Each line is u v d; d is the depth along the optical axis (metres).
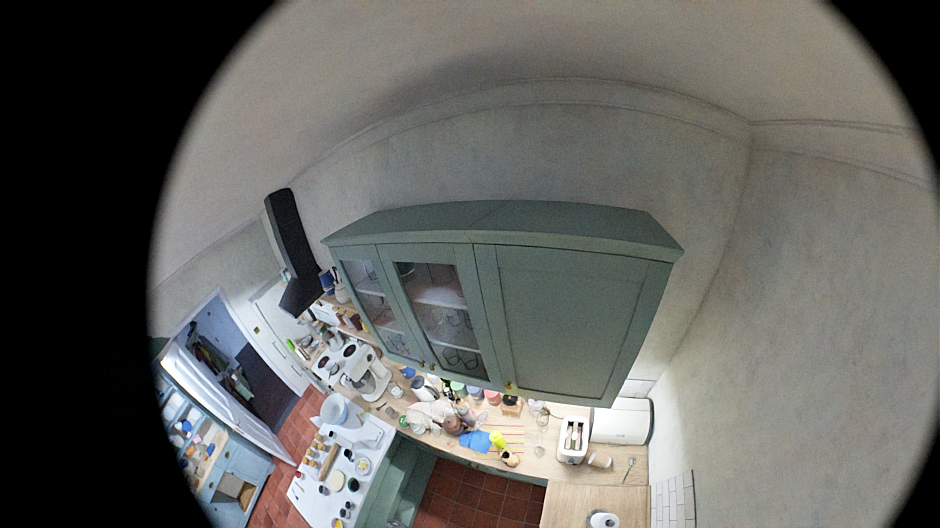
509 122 0.569
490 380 0.899
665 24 0.117
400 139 0.608
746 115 0.317
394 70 0.209
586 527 0.751
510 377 0.850
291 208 0.780
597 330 0.626
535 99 0.504
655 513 0.709
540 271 0.536
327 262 1.123
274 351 1.309
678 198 0.633
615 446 1.106
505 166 0.668
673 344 1.044
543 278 0.547
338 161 0.644
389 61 0.169
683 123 0.473
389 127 0.555
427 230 0.470
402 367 1.382
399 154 0.650
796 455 0.209
